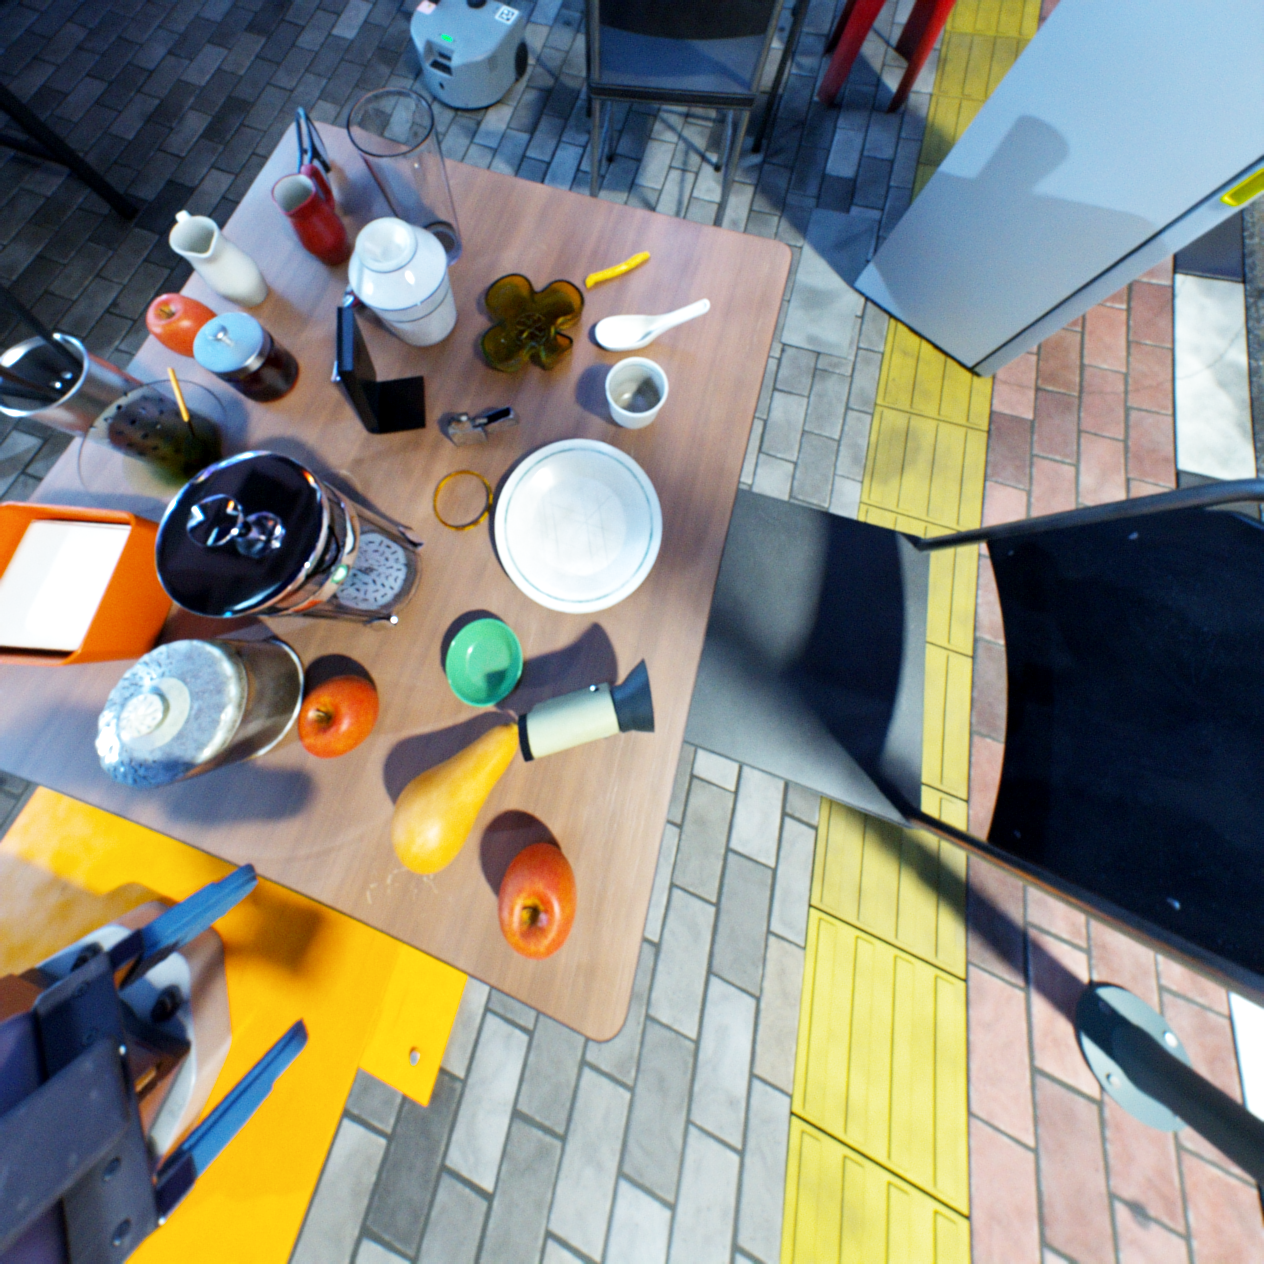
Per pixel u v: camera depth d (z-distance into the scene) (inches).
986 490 49.88
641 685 14.64
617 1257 34.55
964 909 39.51
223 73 72.79
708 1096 36.61
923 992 38.08
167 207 65.27
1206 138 33.62
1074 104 36.53
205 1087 19.75
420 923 15.70
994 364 51.48
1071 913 39.29
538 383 21.76
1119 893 17.47
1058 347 54.56
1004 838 21.10
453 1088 37.15
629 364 19.61
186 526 11.87
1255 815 15.78
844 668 27.75
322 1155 19.66
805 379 54.58
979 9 71.07
